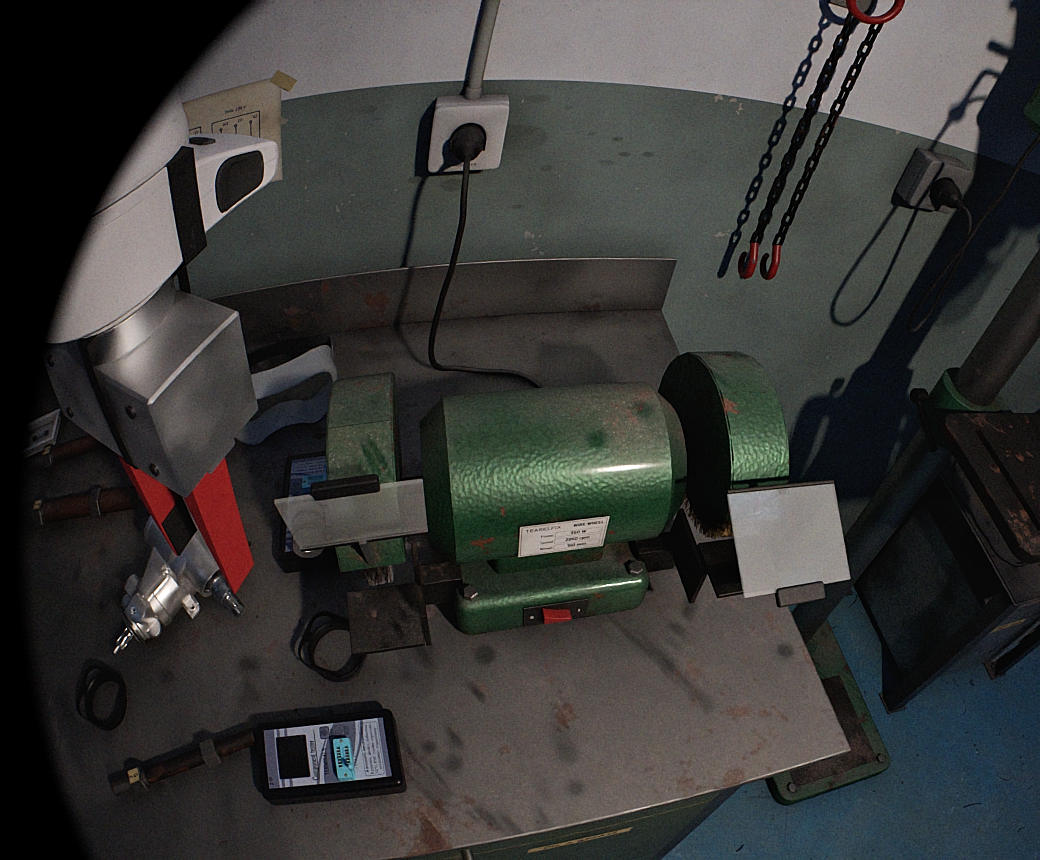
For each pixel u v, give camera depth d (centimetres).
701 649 66.3
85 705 35.8
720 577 58.9
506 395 50.3
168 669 43.6
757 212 89.0
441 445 45.7
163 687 42.5
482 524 47.8
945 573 158.1
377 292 70.9
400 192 64.1
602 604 62.2
